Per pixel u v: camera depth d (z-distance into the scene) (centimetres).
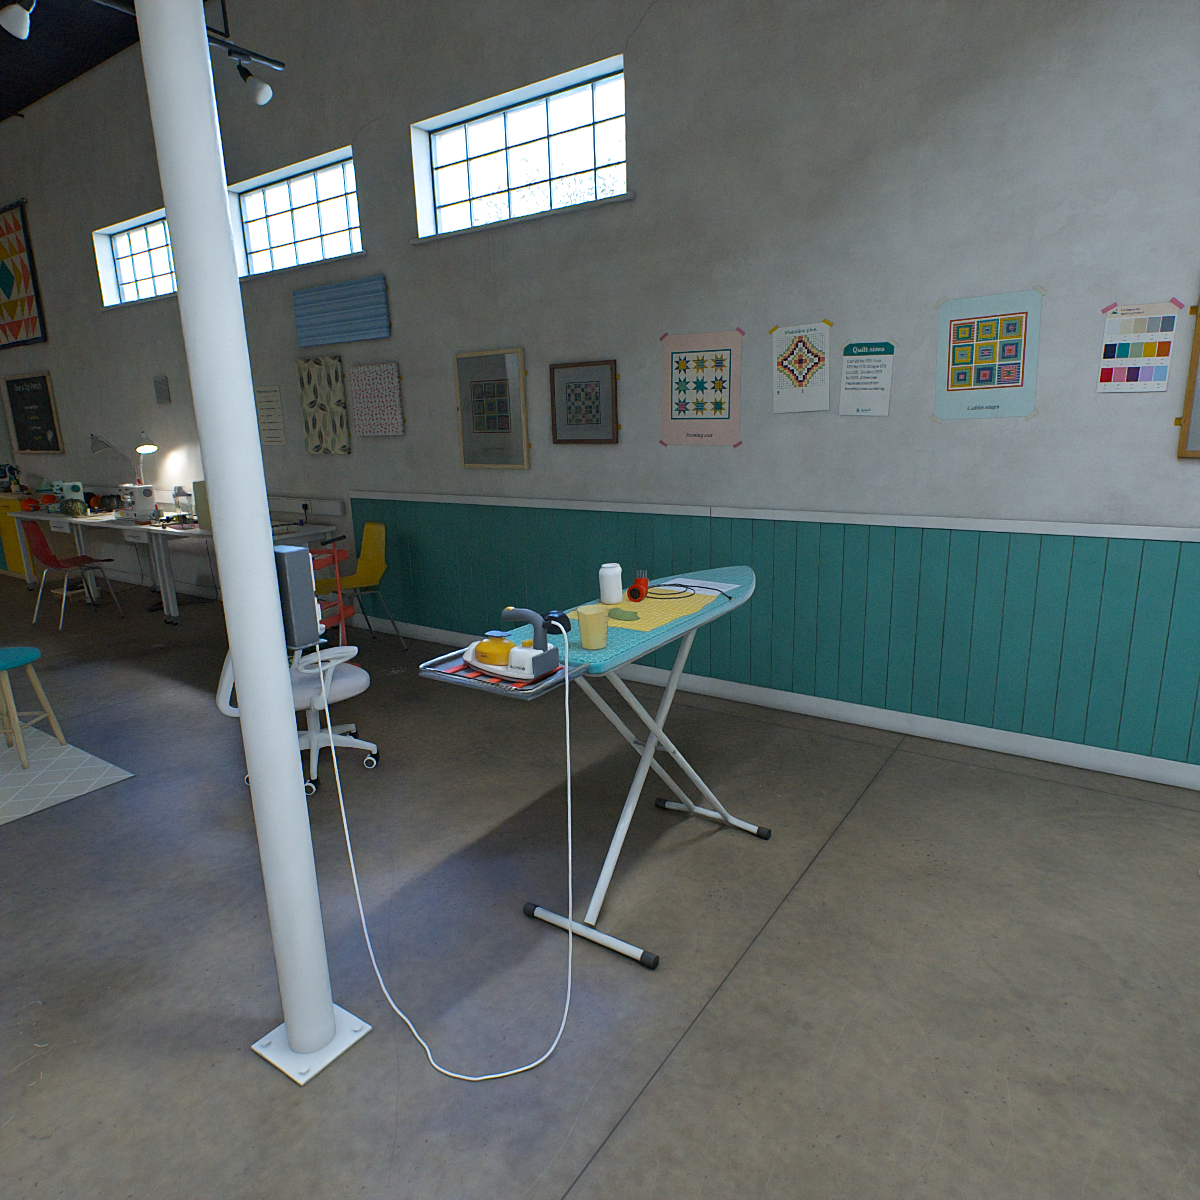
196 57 138.5
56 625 601.1
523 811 295.9
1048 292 290.2
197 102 139.4
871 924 225.3
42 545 577.2
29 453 826.9
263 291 549.9
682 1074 176.3
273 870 173.1
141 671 480.8
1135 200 270.5
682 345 377.7
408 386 488.7
